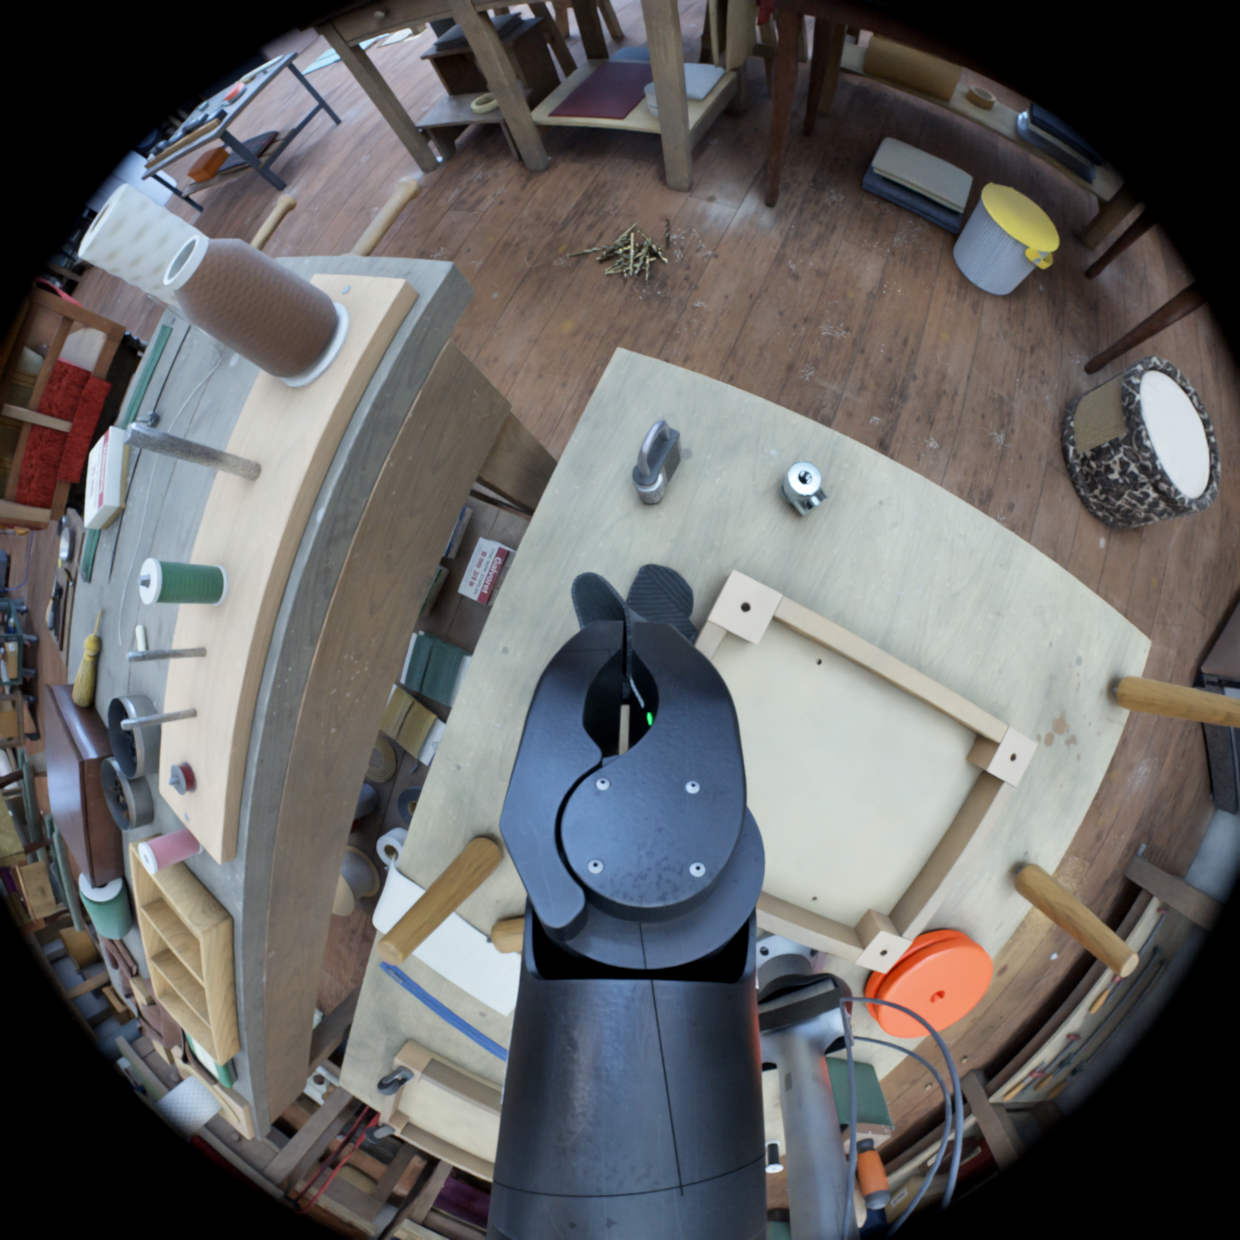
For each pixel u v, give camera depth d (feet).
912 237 3.086
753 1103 0.211
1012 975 2.919
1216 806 2.268
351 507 0.868
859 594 1.423
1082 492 2.793
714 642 1.325
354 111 4.398
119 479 0.946
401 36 4.359
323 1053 1.787
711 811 0.356
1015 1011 2.866
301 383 0.733
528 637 1.617
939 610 1.371
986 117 2.143
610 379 1.561
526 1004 0.283
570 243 3.681
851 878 1.384
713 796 0.368
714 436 1.501
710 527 1.508
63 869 3.799
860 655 1.251
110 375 3.216
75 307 2.110
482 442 1.216
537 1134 0.186
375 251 4.106
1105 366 2.711
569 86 3.015
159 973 0.930
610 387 1.561
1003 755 1.158
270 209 4.607
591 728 0.520
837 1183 0.461
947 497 1.358
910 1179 2.365
